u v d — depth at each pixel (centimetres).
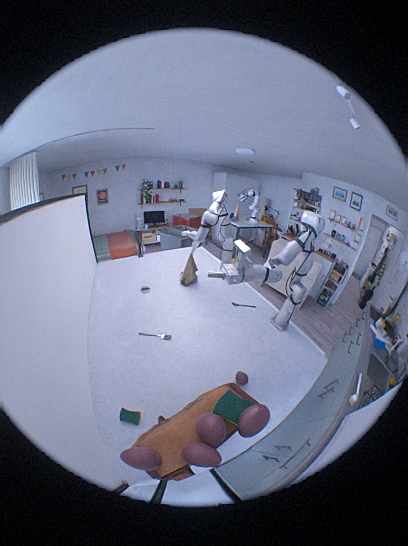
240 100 55.5
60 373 27.2
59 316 42.8
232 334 80.7
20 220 21.7
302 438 21.8
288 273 197.8
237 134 127.5
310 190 197.1
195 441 14.8
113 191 286.9
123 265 140.5
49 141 61.6
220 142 169.3
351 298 213.1
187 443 14.2
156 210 364.8
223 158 277.7
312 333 154.3
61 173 193.7
